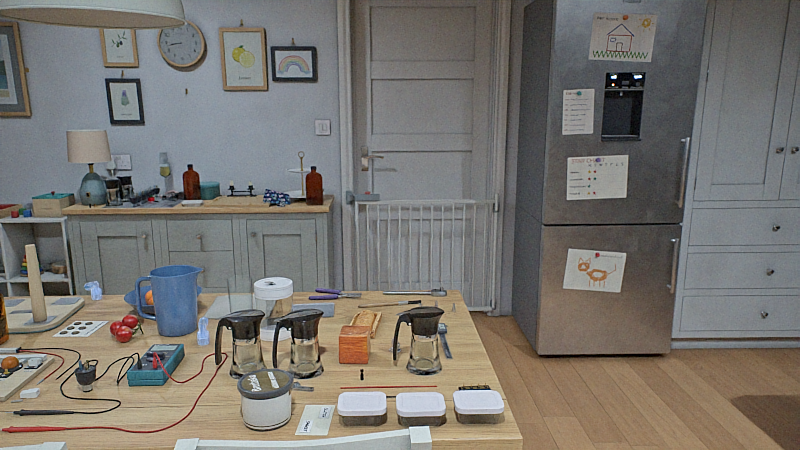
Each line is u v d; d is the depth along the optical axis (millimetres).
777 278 3279
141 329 1654
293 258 3353
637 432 2566
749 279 3276
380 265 3916
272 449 932
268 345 1583
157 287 1607
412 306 1869
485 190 3815
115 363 1485
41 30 3460
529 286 3383
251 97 3572
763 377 3068
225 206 3262
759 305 3310
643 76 2923
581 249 3103
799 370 3147
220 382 1381
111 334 1665
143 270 3333
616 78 2920
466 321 1744
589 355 3315
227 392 1335
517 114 3641
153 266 3330
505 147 3666
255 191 3694
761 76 3052
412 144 3739
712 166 3135
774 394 2897
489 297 3878
